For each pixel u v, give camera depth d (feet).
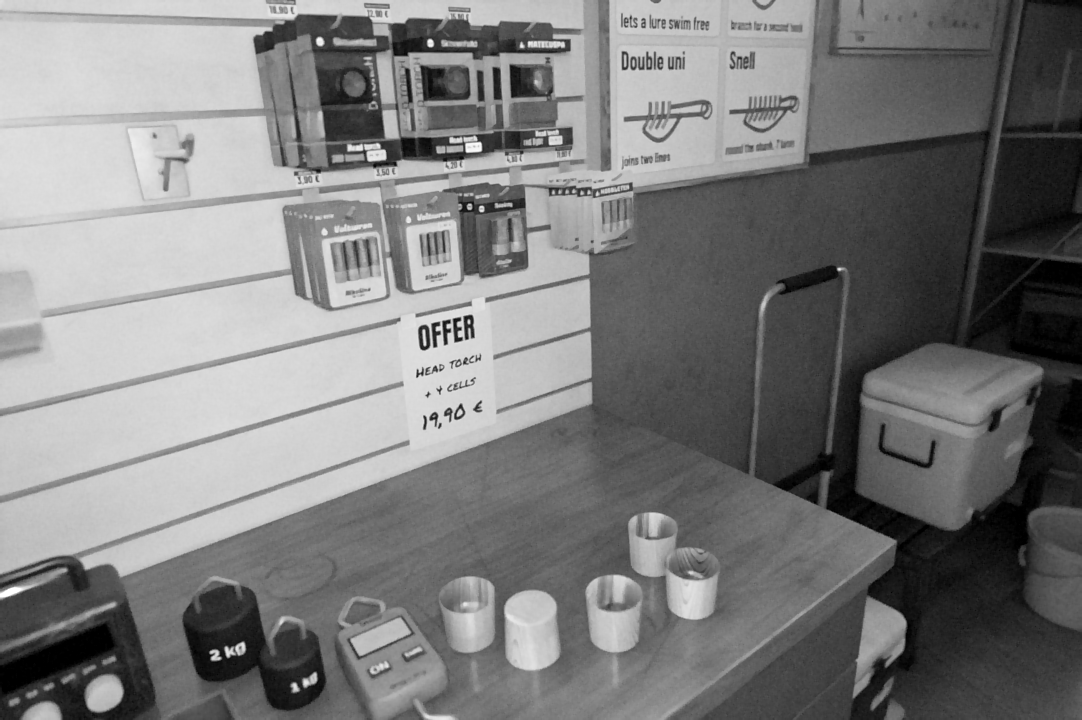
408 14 3.068
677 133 4.345
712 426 5.390
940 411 5.651
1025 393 6.015
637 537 2.714
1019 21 6.597
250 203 2.862
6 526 2.618
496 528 3.127
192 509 3.024
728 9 4.351
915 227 6.600
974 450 5.601
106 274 2.615
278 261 2.988
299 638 2.272
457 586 2.523
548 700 2.210
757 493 3.304
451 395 3.702
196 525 3.051
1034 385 6.075
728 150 4.674
